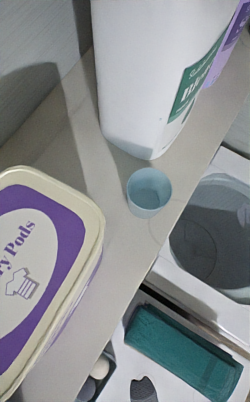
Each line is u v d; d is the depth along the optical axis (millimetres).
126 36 240
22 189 230
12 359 187
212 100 466
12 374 184
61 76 475
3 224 220
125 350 887
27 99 427
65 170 418
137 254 375
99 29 256
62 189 231
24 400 315
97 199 402
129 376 862
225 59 428
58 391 319
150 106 304
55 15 384
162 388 852
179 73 254
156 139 367
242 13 346
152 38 227
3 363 186
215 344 896
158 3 209
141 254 375
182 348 748
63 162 422
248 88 476
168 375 864
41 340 191
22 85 400
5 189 230
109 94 329
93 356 332
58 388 320
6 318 196
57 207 225
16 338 192
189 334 773
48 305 199
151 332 753
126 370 867
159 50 233
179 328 778
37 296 201
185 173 418
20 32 345
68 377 324
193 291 945
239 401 843
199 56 248
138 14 221
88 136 439
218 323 911
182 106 319
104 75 306
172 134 381
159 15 214
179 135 442
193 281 956
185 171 419
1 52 335
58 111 455
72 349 334
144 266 370
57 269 208
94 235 218
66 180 412
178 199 404
